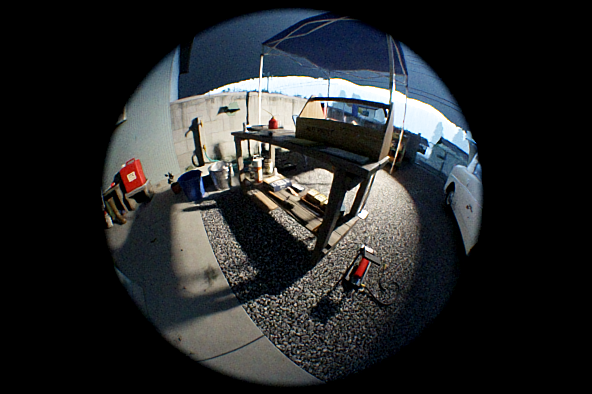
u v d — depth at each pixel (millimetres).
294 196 930
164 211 939
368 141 376
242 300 493
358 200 708
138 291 231
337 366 191
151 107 686
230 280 575
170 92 825
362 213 1101
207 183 1392
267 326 397
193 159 1538
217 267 624
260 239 843
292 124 2455
